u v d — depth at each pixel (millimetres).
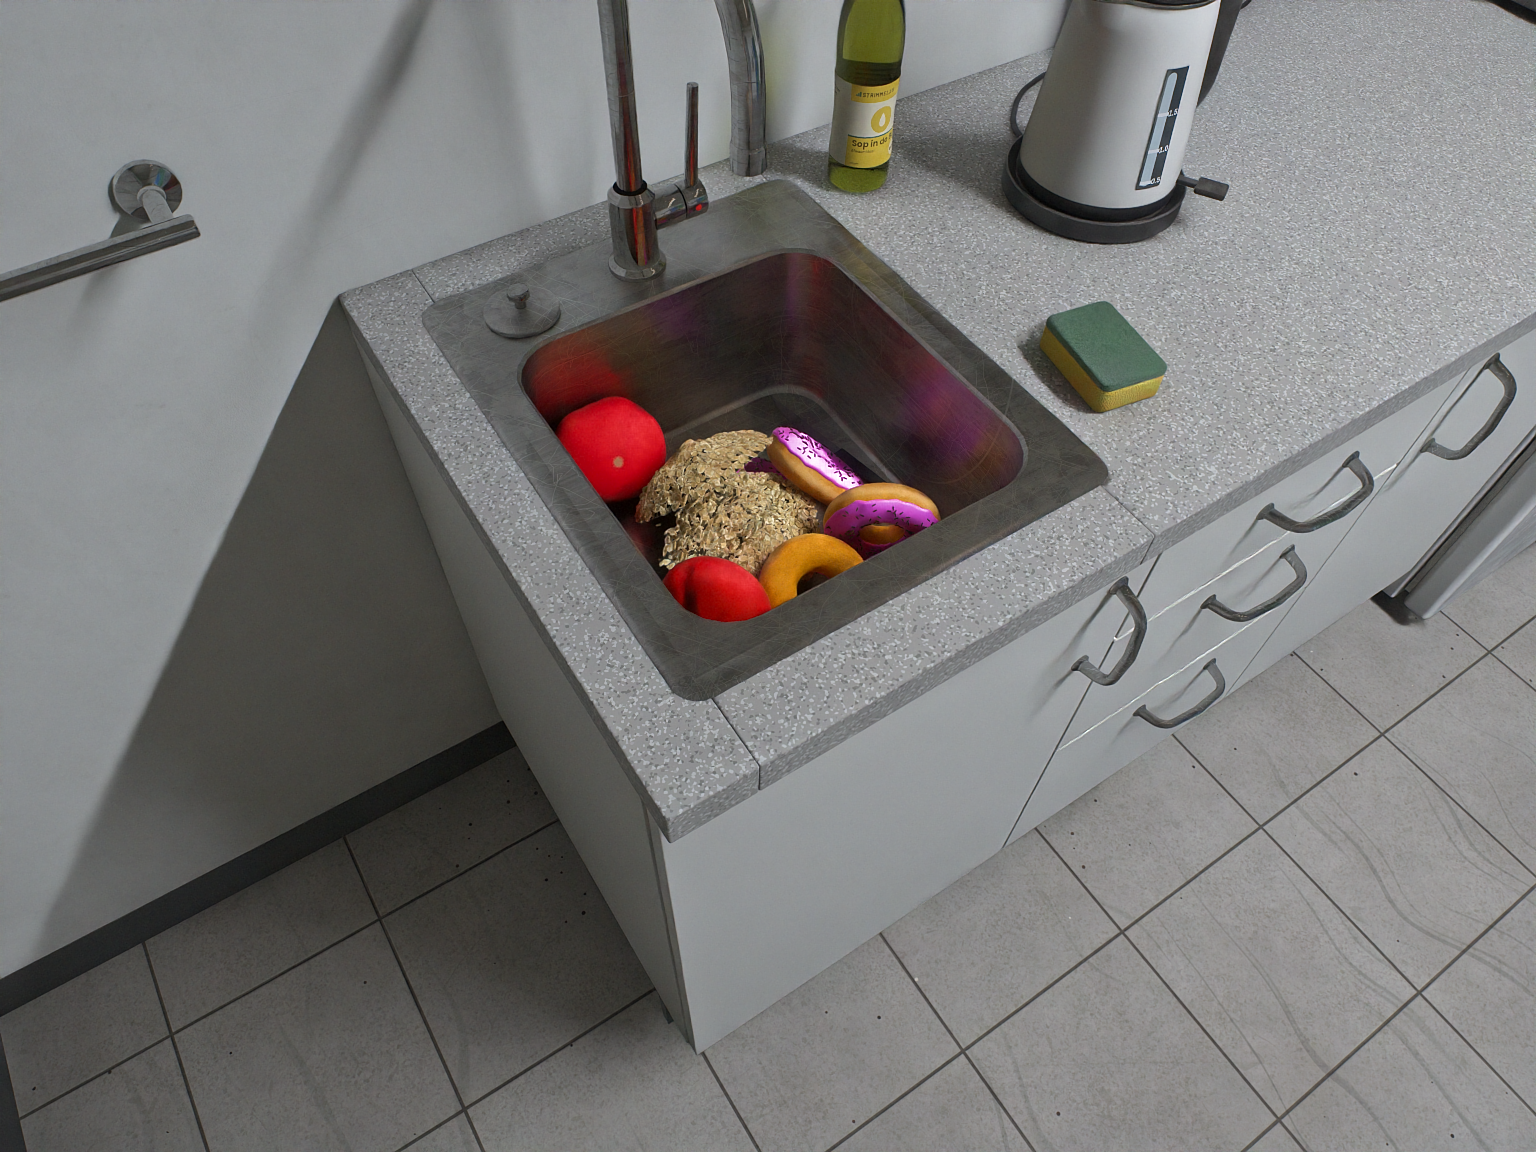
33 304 802
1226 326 940
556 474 816
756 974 1167
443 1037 1415
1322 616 1593
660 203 920
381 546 1197
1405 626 1847
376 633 1298
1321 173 1088
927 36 1116
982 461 909
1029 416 864
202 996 1438
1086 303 954
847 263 977
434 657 1397
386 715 1427
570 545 778
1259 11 1296
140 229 746
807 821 880
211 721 1242
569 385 954
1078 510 809
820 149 1091
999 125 1126
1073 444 844
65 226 777
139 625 1081
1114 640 1026
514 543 778
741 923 987
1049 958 1495
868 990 1464
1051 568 775
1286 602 1362
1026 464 834
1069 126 950
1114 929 1521
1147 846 1597
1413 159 1108
